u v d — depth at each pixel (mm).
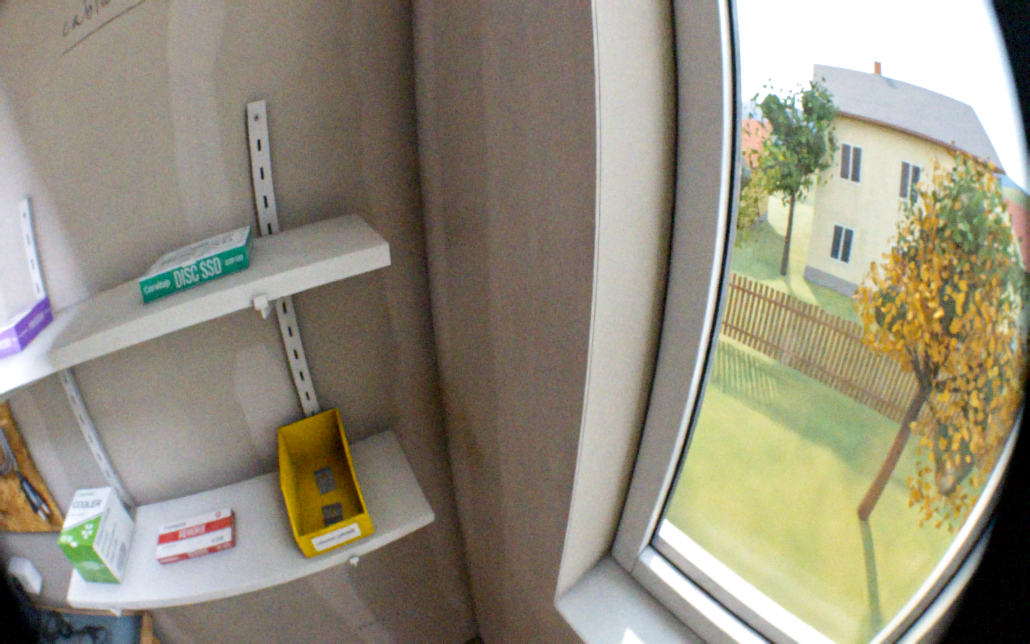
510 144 301
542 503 366
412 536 665
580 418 282
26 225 128
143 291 200
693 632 292
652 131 254
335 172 440
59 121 156
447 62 374
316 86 396
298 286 267
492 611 698
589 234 239
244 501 379
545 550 380
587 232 241
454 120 385
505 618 614
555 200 264
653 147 259
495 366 406
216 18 288
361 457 494
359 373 523
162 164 289
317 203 435
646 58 233
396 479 460
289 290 263
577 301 263
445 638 864
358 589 611
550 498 348
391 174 488
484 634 886
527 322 330
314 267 272
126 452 284
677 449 335
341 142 435
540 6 230
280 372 445
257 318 412
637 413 350
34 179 135
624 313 281
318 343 474
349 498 418
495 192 338
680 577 342
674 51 256
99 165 222
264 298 246
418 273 548
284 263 278
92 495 193
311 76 389
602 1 195
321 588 552
